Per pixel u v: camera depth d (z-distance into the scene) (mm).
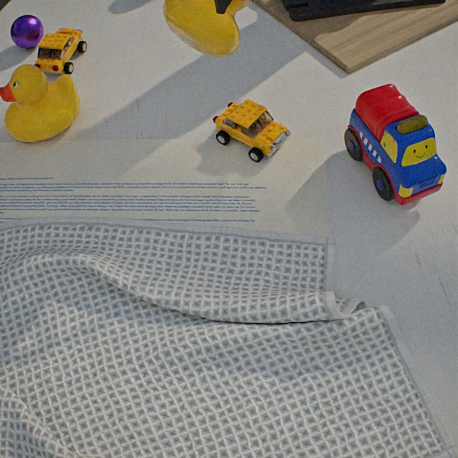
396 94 541
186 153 615
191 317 506
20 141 638
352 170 594
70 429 454
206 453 441
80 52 717
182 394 469
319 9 716
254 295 497
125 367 483
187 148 619
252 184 588
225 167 602
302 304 470
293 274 527
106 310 514
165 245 549
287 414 456
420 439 439
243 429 451
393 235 549
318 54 696
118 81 684
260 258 538
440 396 460
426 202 568
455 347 483
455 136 616
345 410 456
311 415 455
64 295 524
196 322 499
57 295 524
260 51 703
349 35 700
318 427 449
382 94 542
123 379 478
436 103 644
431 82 664
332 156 605
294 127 630
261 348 475
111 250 546
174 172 601
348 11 721
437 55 692
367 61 678
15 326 507
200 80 678
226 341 473
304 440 444
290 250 541
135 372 480
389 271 527
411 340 489
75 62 709
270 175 594
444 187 578
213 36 483
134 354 487
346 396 462
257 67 686
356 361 478
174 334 488
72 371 483
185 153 615
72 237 559
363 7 721
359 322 467
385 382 467
